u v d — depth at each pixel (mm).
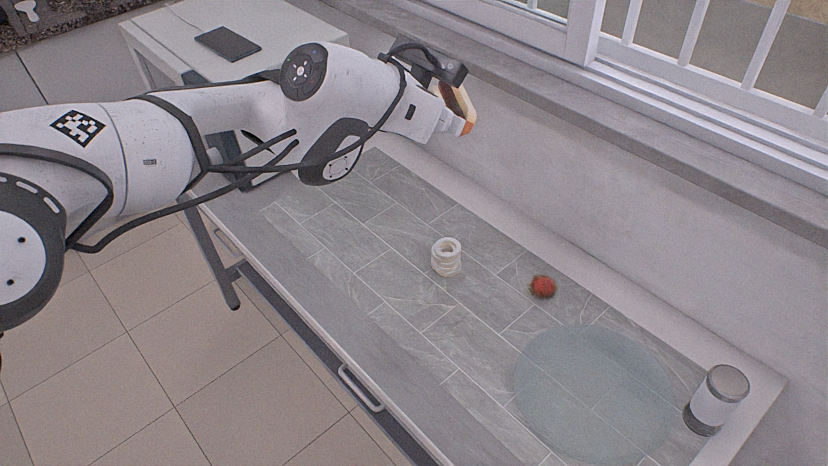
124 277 2137
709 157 762
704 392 745
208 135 1158
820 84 1968
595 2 812
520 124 1015
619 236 971
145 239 2281
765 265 782
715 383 724
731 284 843
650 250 933
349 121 665
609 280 1002
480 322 948
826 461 879
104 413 1735
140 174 506
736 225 785
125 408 1745
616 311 952
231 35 1166
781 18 745
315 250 1085
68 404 1763
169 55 1139
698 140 790
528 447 792
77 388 1802
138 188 511
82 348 1912
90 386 1806
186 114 557
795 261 745
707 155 765
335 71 614
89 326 1978
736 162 752
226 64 1096
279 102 696
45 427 1710
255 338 1911
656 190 859
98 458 1634
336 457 1606
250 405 1734
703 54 2229
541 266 1031
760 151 735
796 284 761
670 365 874
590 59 887
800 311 778
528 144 1026
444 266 1009
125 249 2245
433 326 947
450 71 746
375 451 1614
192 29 1217
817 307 755
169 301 2043
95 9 1822
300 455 1615
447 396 855
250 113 710
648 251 937
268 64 1089
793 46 1971
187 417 1714
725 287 855
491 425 818
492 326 941
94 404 1759
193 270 2147
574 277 1011
